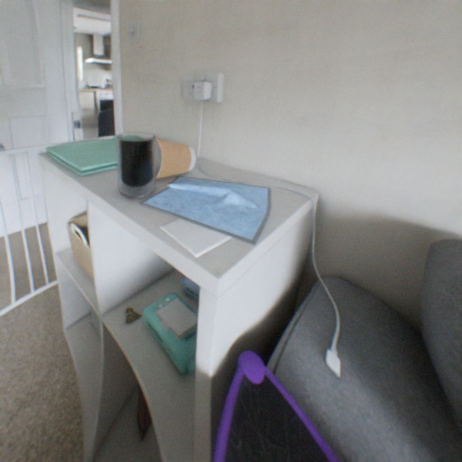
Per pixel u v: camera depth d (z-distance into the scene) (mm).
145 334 593
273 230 400
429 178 448
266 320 477
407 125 452
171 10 833
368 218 519
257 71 651
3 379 908
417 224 470
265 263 398
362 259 540
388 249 505
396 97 456
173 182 576
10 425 831
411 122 448
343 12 491
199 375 352
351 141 522
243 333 396
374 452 326
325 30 520
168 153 576
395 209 484
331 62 524
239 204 476
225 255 335
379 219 505
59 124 1718
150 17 914
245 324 394
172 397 488
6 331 1024
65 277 924
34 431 809
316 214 601
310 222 564
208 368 334
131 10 989
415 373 398
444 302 352
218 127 771
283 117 621
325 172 571
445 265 365
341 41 502
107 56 6904
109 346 680
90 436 754
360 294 484
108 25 5518
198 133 836
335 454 314
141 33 966
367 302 469
